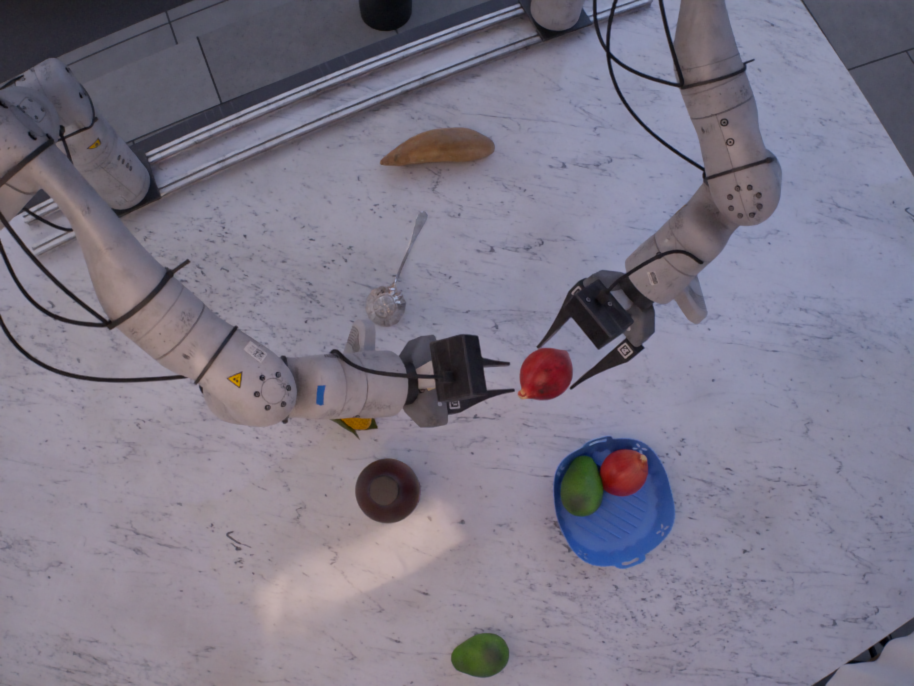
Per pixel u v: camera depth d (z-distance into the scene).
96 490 1.092
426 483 1.116
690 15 0.666
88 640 1.045
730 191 0.720
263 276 1.171
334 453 1.120
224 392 0.647
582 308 0.817
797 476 1.140
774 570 1.109
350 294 1.170
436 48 1.263
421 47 1.243
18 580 1.057
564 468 1.115
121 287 0.592
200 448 1.112
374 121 1.233
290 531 1.093
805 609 1.098
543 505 1.117
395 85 1.226
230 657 1.052
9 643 1.036
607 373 1.162
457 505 1.112
